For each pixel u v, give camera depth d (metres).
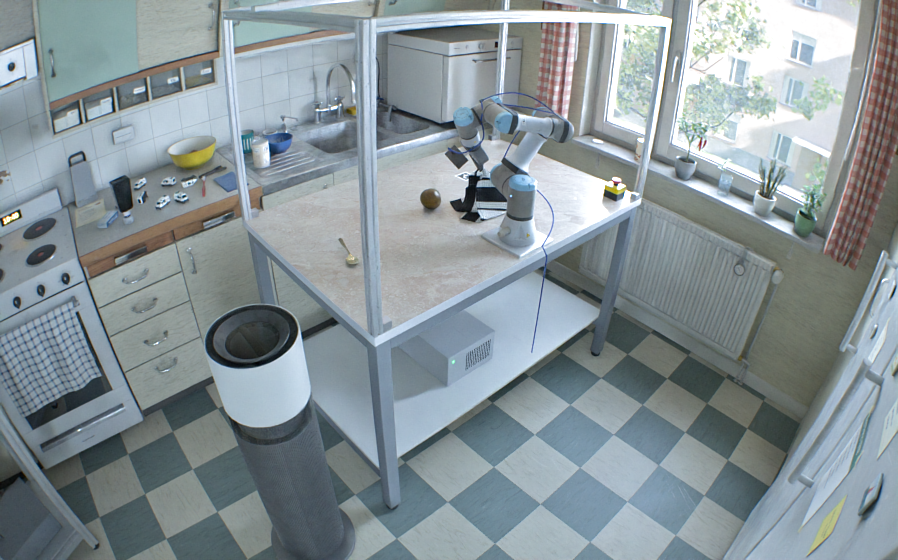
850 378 1.109
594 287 3.009
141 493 1.741
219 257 1.996
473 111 1.596
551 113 1.638
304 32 2.091
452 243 1.739
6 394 1.424
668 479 1.965
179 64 1.756
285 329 1.201
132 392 2.062
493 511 1.857
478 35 2.624
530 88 2.815
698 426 2.201
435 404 1.991
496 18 1.136
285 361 1.129
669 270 2.499
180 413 2.127
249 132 2.300
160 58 1.693
